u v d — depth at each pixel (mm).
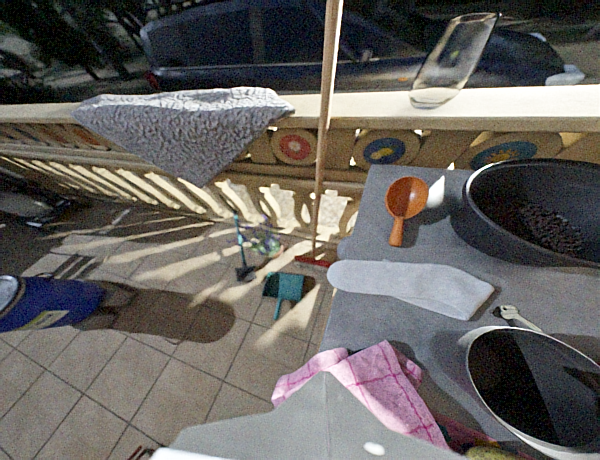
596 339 234
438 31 1777
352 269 324
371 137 466
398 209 387
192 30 1988
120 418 860
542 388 190
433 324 266
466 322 262
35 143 1076
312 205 896
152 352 1003
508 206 349
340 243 455
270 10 1711
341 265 333
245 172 747
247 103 476
